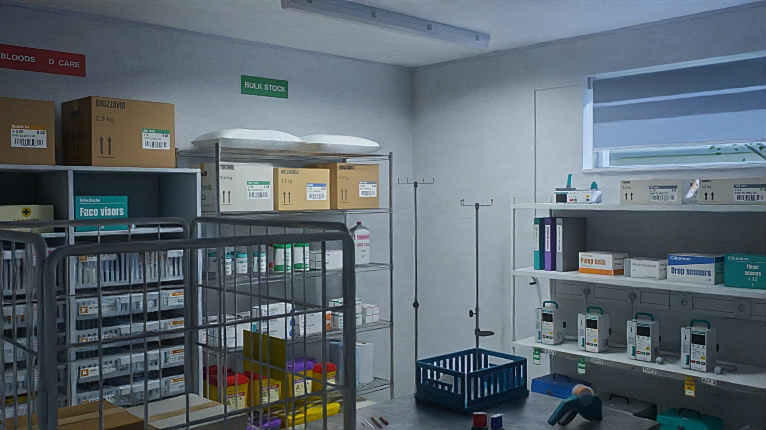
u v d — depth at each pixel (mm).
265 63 4589
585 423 2673
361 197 4558
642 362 3762
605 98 4360
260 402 1526
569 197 4117
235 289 2101
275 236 1541
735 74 3797
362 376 4668
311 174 4289
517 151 4782
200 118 4279
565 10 3794
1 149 3139
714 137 3883
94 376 3444
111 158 3465
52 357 1227
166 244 1368
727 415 3802
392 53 4919
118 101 3488
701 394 3902
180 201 3879
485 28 4195
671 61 3993
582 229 4274
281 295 4694
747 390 3298
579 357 3926
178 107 4182
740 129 3782
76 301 3372
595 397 2688
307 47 4705
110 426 1773
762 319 3617
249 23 4043
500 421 2504
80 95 3798
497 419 2492
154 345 3852
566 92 4496
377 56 5023
